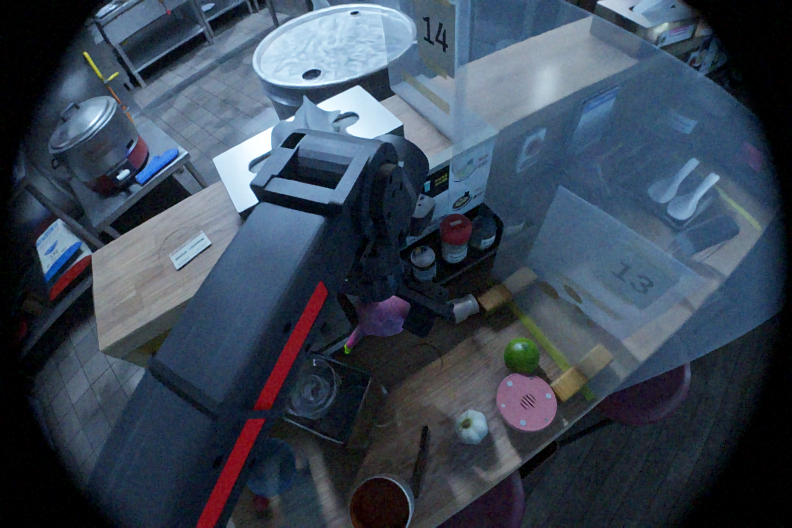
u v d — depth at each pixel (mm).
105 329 428
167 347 142
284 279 155
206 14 3252
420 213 348
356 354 581
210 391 130
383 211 200
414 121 566
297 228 171
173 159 1660
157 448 120
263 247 166
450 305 346
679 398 730
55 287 1542
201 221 505
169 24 3335
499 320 584
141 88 2997
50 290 1536
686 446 1148
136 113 1863
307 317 171
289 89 1114
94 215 1542
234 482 140
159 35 3209
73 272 1582
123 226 2061
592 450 1201
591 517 1087
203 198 530
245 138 2345
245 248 167
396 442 506
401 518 452
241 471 143
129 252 492
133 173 1591
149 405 129
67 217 1392
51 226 1655
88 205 1588
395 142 283
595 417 1258
